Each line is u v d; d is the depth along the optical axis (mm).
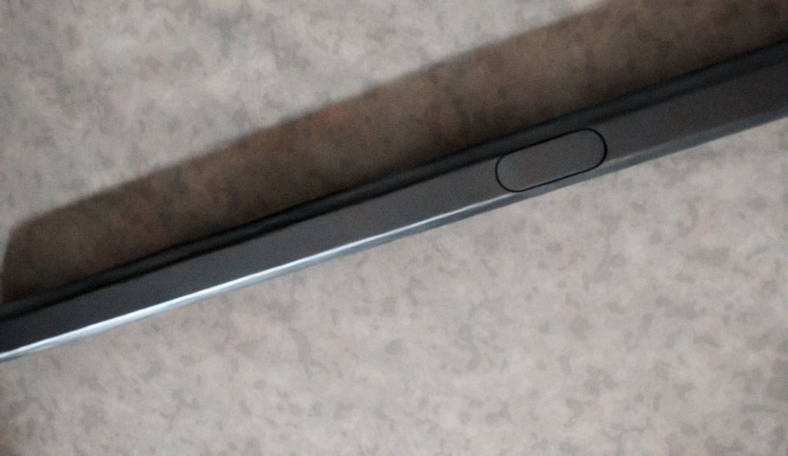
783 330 119
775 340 120
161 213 138
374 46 123
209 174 134
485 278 128
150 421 149
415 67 122
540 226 124
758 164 114
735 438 125
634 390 127
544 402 131
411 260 130
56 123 138
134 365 147
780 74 103
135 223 139
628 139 109
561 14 115
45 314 138
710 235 118
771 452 125
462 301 130
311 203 124
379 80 124
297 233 123
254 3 125
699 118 106
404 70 122
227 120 131
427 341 133
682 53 113
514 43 118
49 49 135
